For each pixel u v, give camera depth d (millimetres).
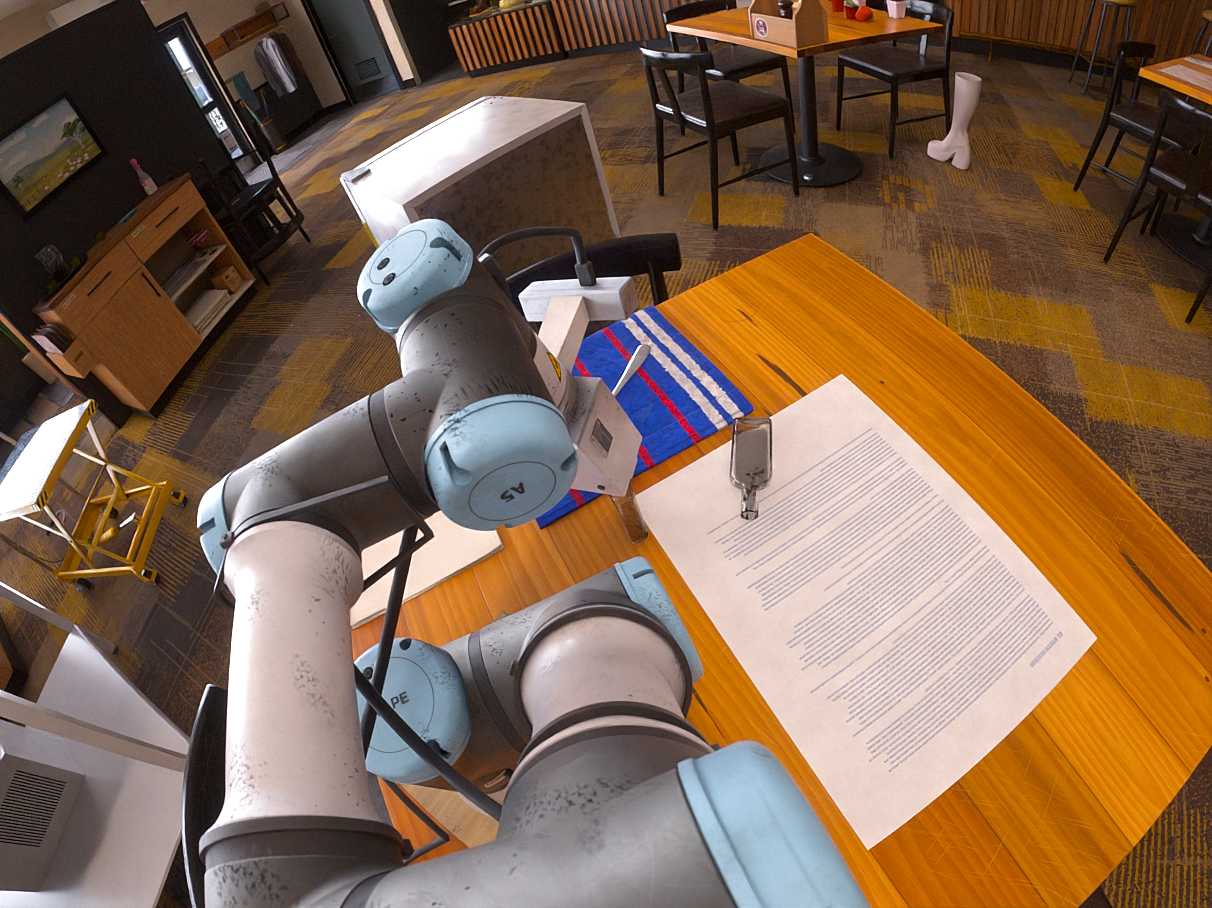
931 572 473
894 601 467
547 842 97
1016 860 295
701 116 1868
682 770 106
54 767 892
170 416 2372
